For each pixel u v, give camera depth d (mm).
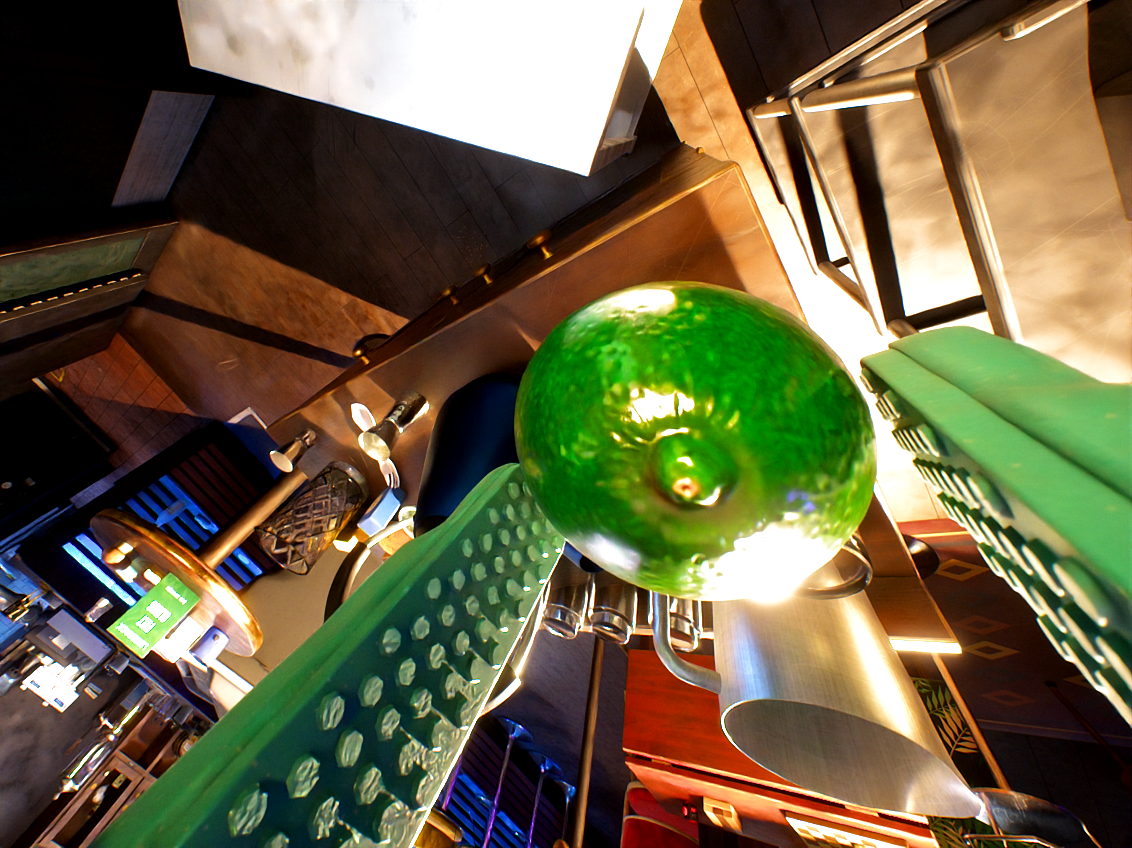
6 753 3117
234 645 1009
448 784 2846
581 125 387
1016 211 273
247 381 2344
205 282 2032
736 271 303
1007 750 1536
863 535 368
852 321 1046
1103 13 223
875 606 365
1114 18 223
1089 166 251
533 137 408
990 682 1413
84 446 3601
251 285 1906
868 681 234
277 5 442
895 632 343
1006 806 829
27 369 2343
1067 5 219
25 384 3461
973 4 439
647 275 329
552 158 411
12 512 3151
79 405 3671
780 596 285
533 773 3739
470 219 1316
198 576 838
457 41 392
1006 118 255
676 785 1161
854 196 553
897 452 1162
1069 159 253
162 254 2056
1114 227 260
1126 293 272
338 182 1440
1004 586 1228
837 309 1046
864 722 286
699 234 300
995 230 281
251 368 2260
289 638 1359
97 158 1365
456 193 1290
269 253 1753
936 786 240
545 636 2467
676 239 308
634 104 821
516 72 386
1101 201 256
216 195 1704
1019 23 228
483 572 61
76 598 1974
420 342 463
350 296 1693
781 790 1038
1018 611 1250
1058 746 1439
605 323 54
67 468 3469
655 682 1332
